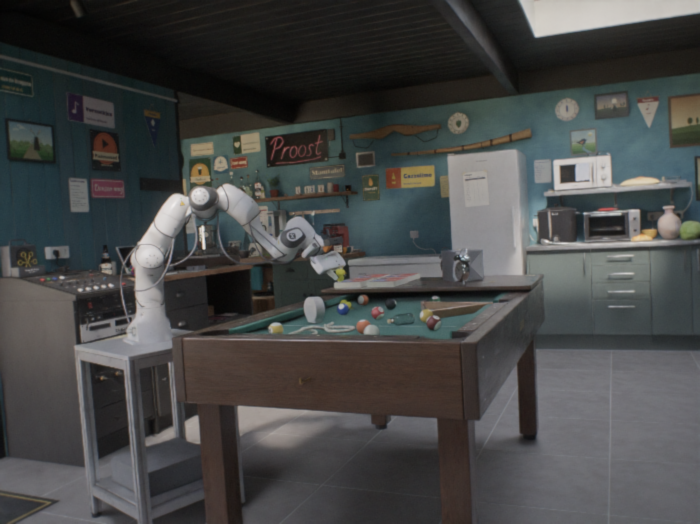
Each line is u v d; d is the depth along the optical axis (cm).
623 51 527.5
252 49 465.2
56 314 320.2
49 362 324.6
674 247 494.9
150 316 253.3
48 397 326.8
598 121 562.8
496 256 542.8
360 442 337.1
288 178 684.9
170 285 383.2
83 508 270.2
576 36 476.8
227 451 210.5
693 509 235.9
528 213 592.0
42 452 331.6
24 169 359.5
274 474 298.6
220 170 716.3
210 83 534.7
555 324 533.9
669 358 484.8
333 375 184.8
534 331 286.5
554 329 534.5
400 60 520.9
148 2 359.3
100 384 330.3
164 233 255.0
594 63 555.9
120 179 431.5
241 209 259.5
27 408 333.4
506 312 219.3
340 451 325.1
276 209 693.2
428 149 624.0
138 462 229.3
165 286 378.9
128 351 237.2
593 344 529.5
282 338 192.4
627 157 555.9
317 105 660.4
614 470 278.3
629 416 351.8
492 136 599.5
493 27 444.8
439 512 248.7
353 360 182.1
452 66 550.5
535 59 540.4
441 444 179.0
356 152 653.0
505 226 538.1
